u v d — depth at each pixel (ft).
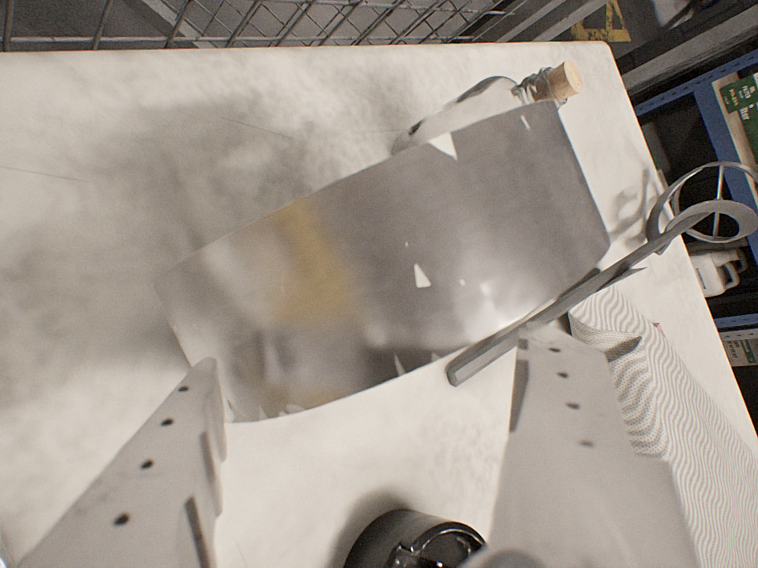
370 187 0.312
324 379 0.333
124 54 0.638
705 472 1.419
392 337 0.321
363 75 0.906
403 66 0.985
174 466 0.228
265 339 0.342
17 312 0.502
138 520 0.198
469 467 0.857
